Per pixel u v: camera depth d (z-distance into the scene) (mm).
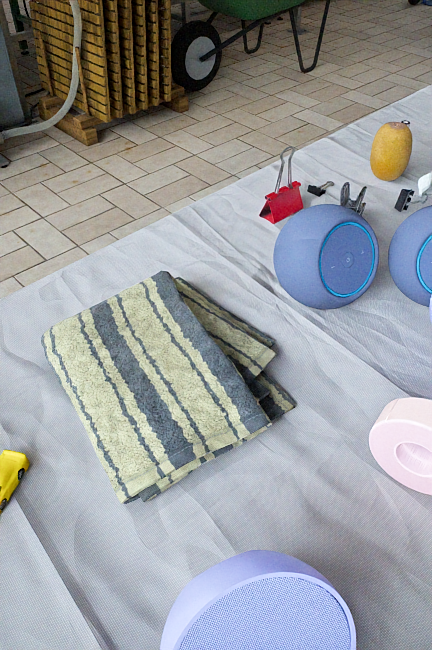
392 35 3709
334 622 276
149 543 368
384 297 550
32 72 3240
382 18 4008
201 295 545
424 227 498
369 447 422
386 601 340
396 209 669
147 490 385
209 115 2766
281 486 398
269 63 3319
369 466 410
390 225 644
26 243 1969
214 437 408
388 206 674
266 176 724
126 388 427
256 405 424
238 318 523
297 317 530
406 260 507
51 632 329
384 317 529
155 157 2439
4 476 391
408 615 334
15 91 2591
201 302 518
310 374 476
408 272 508
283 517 381
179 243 618
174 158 2431
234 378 432
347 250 505
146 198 2185
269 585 262
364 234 512
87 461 415
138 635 327
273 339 508
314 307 527
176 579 351
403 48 3509
